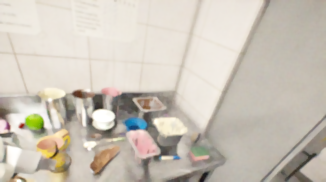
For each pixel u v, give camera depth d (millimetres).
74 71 842
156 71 1067
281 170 733
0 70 705
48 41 719
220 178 1014
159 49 983
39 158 327
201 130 1070
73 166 659
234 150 893
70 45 765
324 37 527
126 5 769
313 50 554
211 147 955
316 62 552
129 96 1072
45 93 754
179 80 1195
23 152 294
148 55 974
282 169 728
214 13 850
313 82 567
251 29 711
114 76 957
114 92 922
